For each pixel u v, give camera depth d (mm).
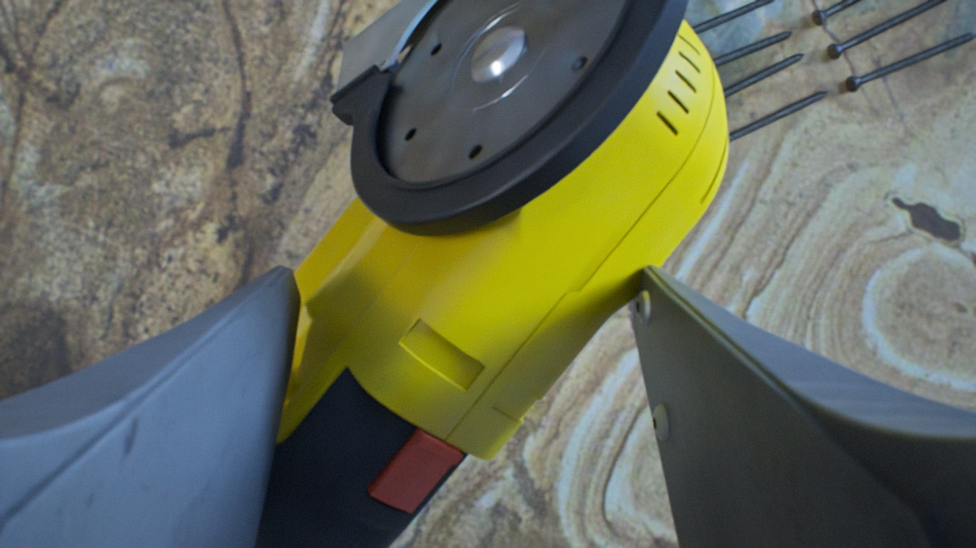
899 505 66
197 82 264
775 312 272
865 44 277
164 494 92
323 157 265
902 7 278
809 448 81
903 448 67
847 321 273
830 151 275
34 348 257
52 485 68
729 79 274
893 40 278
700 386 115
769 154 274
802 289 272
